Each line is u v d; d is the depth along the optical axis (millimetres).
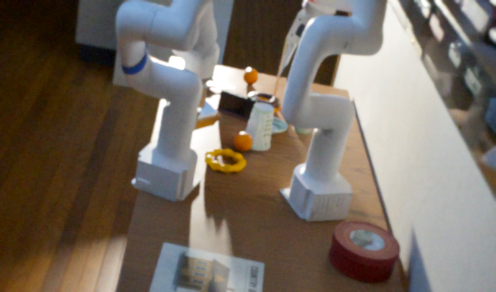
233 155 2106
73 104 3981
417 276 1728
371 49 1751
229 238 1787
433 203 1707
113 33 4409
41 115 3811
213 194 1942
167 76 1815
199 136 2202
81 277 2801
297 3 6331
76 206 3186
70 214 3129
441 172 1690
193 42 1660
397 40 2247
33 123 3725
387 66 2310
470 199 1502
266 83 2639
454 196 1589
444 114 1735
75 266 2849
